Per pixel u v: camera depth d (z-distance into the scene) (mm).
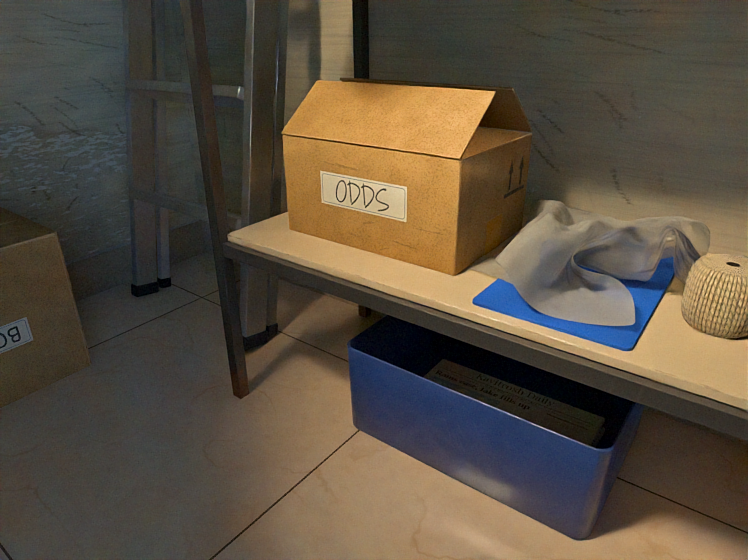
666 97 758
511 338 582
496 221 764
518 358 580
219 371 1051
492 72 901
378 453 844
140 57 1180
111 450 854
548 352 556
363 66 1011
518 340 578
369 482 790
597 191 862
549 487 683
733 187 744
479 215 714
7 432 893
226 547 692
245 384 969
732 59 696
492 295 639
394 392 800
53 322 991
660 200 809
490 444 719
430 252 709
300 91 1176
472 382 961
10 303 923
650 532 700
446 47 936
